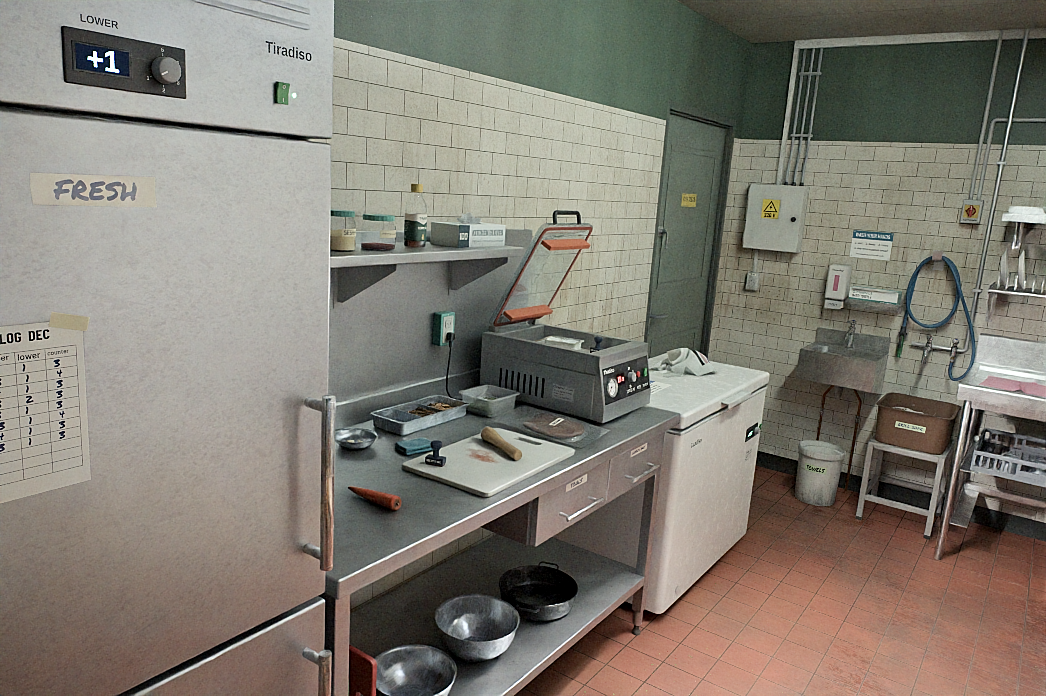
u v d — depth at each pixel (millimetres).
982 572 3606
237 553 1193
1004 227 3922
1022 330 3936
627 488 2531
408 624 2439
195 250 1046
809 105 4388
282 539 1262
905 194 4164
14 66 836
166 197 1000
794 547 3737
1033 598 3391
